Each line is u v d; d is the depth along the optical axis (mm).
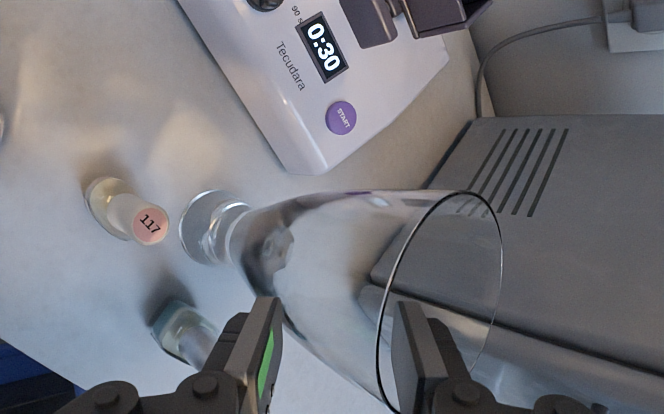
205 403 64
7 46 131
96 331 174
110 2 156
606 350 169
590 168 256
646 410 141
